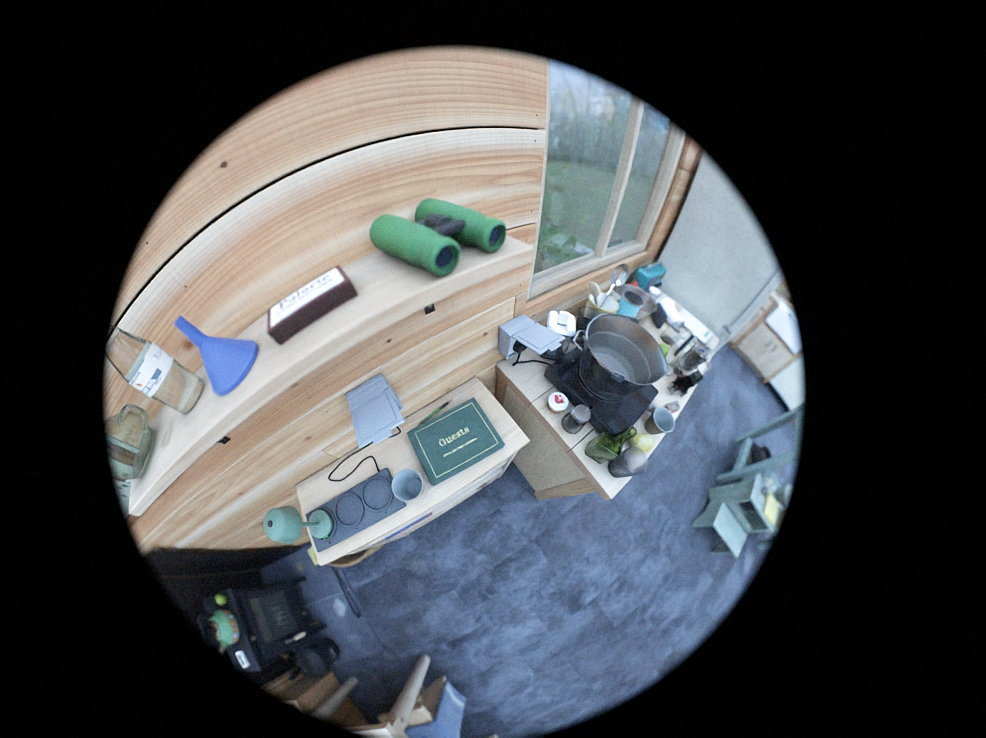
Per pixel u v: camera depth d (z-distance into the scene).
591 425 0.632
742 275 0.482
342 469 0.660
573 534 1.169
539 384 0.727
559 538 1.173
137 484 0.139
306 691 0.520
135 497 0.128
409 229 0.204
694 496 1.080
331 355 0.213
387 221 0.222
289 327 0.202
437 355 0.586
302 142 0.131
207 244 0.147
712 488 1.037
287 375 0.195
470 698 0.682
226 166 0.101
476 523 1.296
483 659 0.837
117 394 0.133
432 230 0.205
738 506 0.798
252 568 1.046
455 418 0.681
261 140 0.103
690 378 0.556
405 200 0.257
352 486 0.629
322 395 0.458
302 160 0.148
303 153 0.142
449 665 0.830
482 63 0.112
